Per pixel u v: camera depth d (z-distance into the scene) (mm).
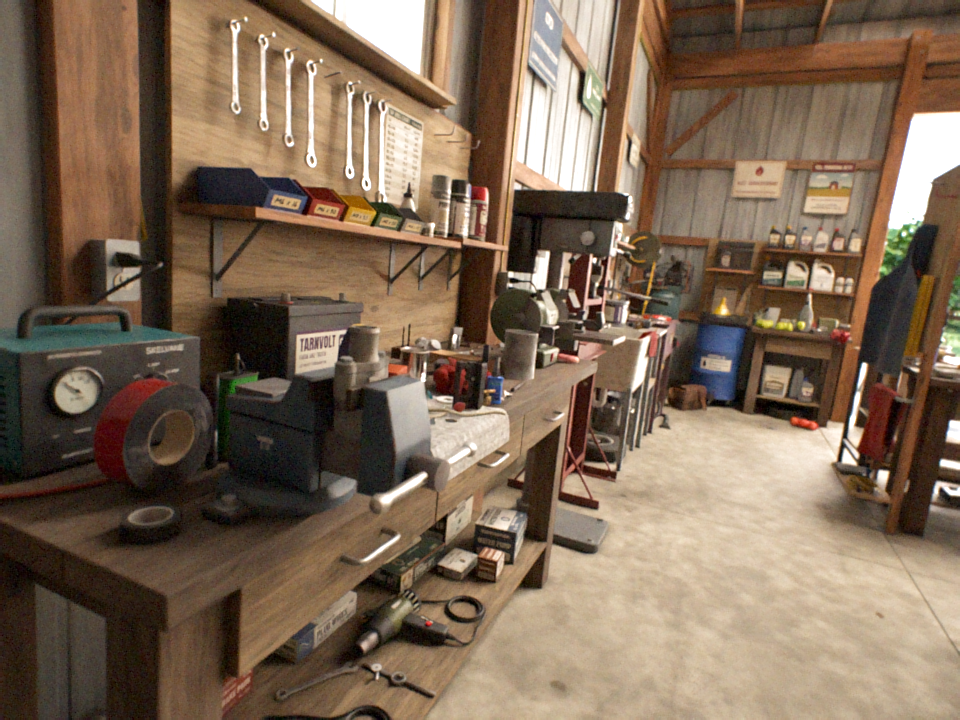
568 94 3372
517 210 2513
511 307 1761
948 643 2107
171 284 1122
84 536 595
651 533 2763
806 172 5653
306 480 681
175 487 727
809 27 5511
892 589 2457
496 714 1562
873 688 1821
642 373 3820
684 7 5643
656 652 1885
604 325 2498
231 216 1081
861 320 5452
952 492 3044
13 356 679
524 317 1763
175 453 735
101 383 762
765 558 2621
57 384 712
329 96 1444
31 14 896
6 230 907
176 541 600
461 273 2453
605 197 2347
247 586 682
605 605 2123
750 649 1951
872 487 3189
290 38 1300
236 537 619
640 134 5588
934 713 1741
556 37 2909
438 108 1929
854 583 2475
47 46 901
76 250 968
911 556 2796
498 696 1627
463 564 1875
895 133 5187
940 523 3259
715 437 4634
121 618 623
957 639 2138
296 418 670
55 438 726
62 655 1100
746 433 4859
